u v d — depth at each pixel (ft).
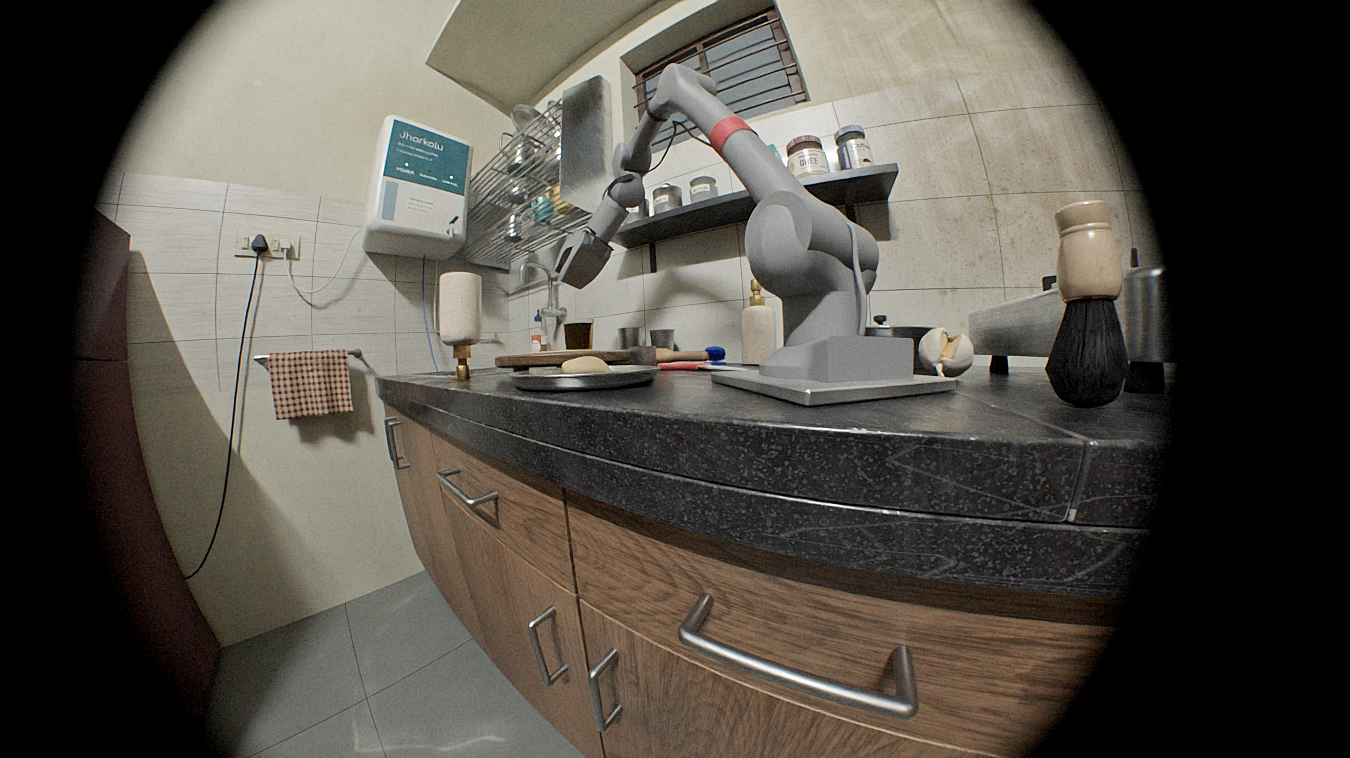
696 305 2.492
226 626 1.176
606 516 0.673
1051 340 0.417
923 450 0.239
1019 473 0.166
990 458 0.189
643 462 0.493
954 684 0.211
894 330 1.071
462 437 0.996
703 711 0.535
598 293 3.171
